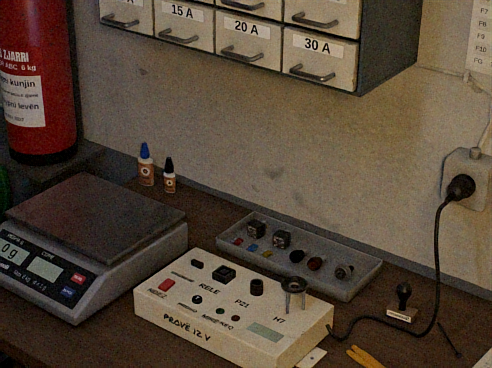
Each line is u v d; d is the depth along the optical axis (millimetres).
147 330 1528
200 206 1895
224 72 1789
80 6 1965
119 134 2053
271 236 1791
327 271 1686
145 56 1904
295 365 1453
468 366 1456
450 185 1475
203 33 1510
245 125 1811
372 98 1604
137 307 1553
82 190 1755
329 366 1453
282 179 1809
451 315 1576
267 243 1768
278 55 1433
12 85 1911
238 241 1762
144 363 1453
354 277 1670
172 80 1884
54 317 1555
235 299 1518
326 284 1613
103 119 2066
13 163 2010
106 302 1567
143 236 1612
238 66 1761
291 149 1764
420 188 1618
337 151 1698
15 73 1893
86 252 1571
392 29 1402
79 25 1990
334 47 1363
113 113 2037
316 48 1383
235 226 1789
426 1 1466
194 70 1836
